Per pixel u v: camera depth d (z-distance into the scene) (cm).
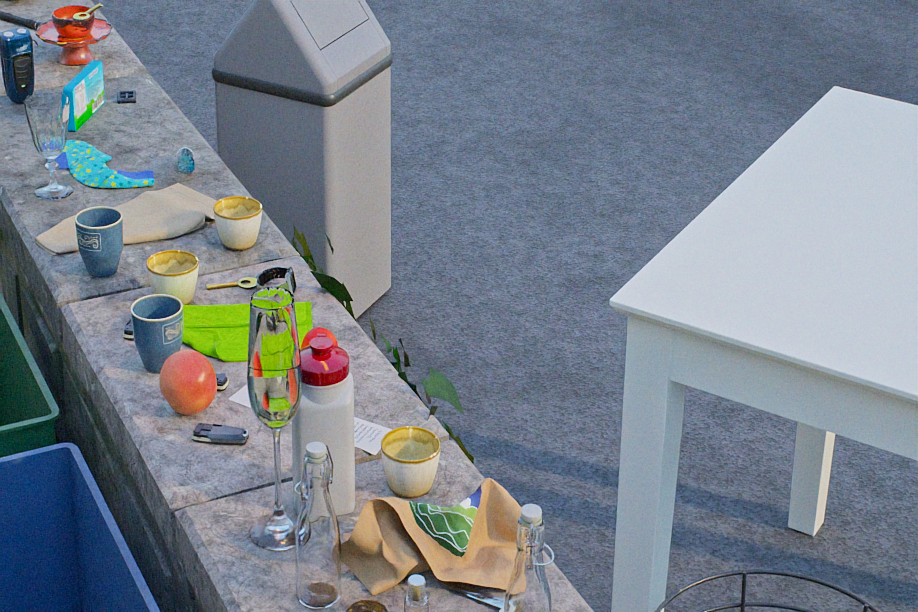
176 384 248.9
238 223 294.7
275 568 223.4
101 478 282.0
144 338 259.5
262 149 467.3
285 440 249.1
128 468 254.9
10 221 309.1
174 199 312.5
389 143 488.5
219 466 243.0
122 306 280.4
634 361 299.3
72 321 276.8
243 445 247.6
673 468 309.8
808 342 284.3
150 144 334.4
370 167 480.6
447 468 244.2
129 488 266.7
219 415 253.8
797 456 406.2
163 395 251.2
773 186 335.5
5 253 331.9
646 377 299.1
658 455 303.3
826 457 405.0
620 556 315.0
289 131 461.4
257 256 297.5
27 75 346.9
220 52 462.4
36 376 280.4
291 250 299.8
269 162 467.8
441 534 223.9
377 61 472.7
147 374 262.9
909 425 278.1
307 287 287.9
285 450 247.0
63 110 307.3
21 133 337.3
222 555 225.2
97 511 251.8
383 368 267.0
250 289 286.6
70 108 336.3
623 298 295.0
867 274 305.5
